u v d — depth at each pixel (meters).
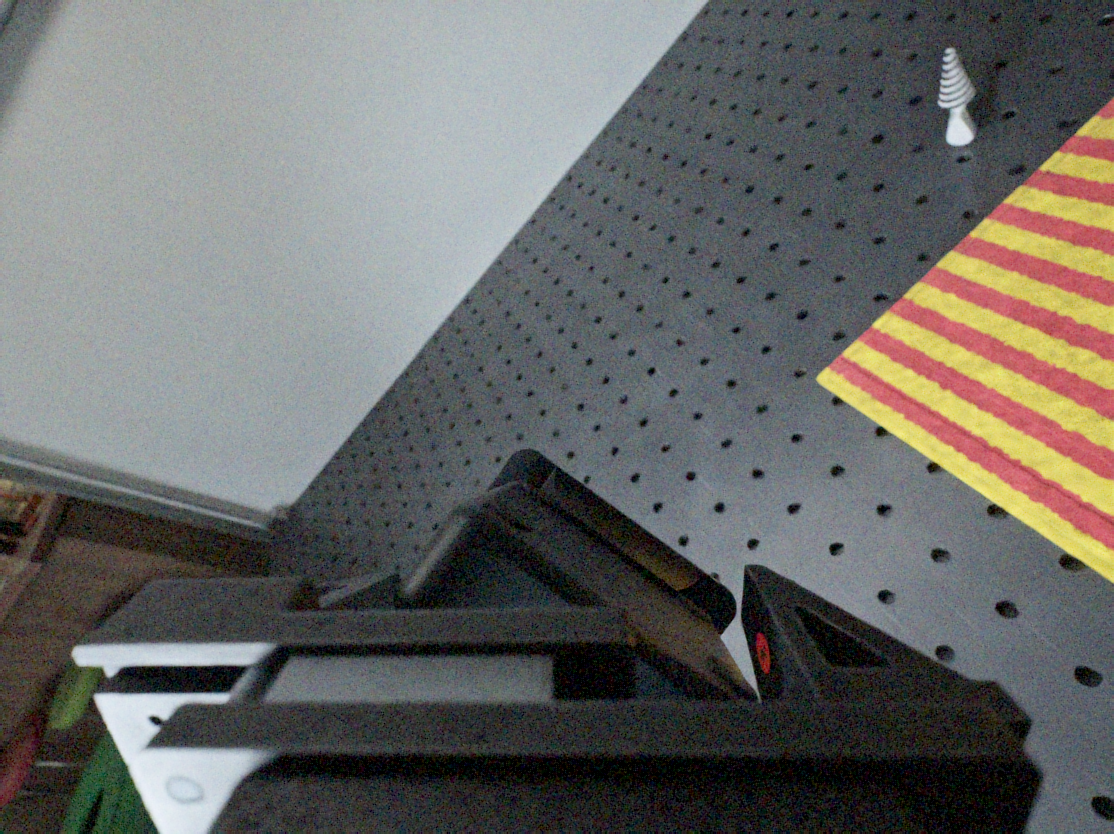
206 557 2.415
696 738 0.060
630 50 0.928
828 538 0.458
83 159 0.740
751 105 0.745
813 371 0.528
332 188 0.879
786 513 0.490
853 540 0.445
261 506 1.202
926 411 0.445
